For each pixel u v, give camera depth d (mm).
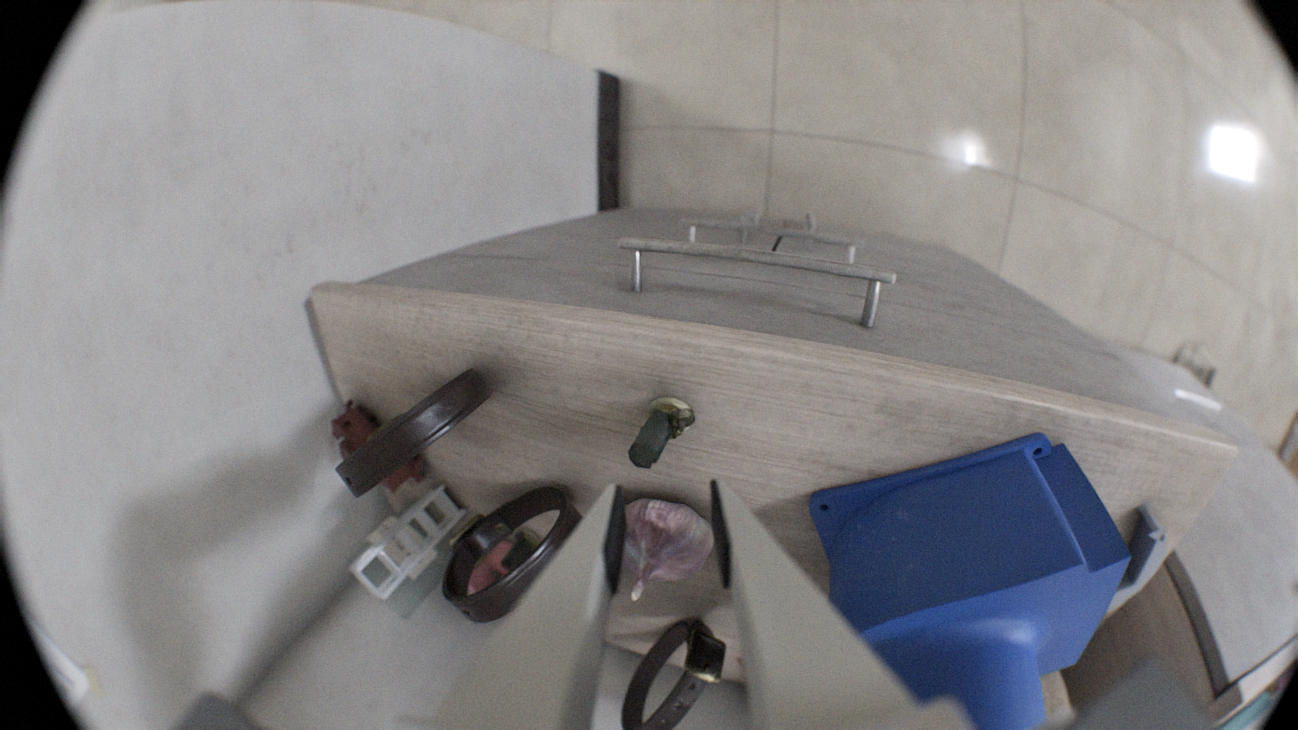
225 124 166
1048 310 338
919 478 164
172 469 169
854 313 258
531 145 623
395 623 353
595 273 323
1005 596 96
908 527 146
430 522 298
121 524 101
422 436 159
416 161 412
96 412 88
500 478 278
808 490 193
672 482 220
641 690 281
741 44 713
